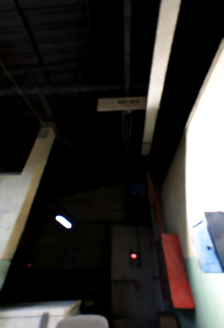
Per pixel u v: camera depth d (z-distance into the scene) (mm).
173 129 6928
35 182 2221
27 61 3125
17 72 3057
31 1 2556
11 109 3784
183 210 1719
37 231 6854
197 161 1363
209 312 1290
